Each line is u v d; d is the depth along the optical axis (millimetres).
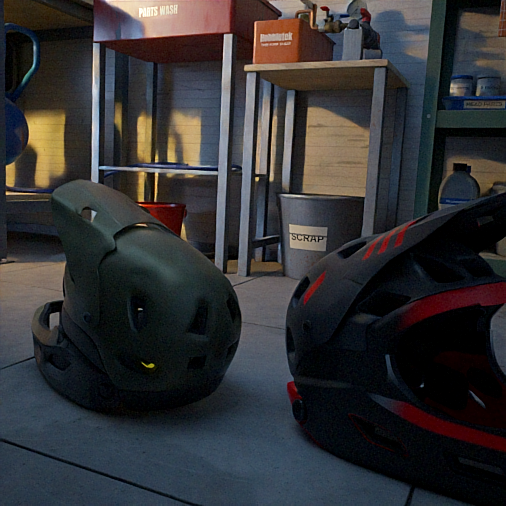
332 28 1499
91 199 756
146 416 684
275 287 1523
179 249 709
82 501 503
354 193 1858
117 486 530
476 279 559
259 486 542
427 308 544
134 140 2210
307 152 1912
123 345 639
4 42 1703
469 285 551
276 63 1566
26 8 1971
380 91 1439
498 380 640
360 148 1834
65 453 586
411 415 548
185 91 2090
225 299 696
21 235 2375
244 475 560
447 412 725
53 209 739
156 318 636
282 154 1952
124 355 651
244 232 1646
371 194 1476
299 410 637
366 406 572
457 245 601
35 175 2451
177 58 1978
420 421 544
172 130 2131
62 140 2366
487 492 517
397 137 1742
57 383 731
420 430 543
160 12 1678
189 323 645
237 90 1999
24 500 501
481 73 1659
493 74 1570
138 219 745
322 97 1870
